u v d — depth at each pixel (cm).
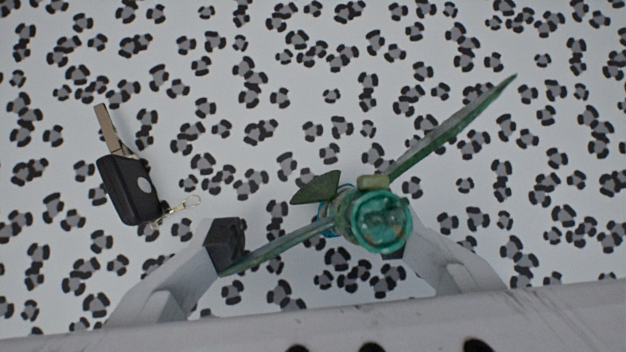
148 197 14.7
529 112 16.7
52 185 15.7
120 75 16.6
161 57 16.8
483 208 15.9
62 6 17.1
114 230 15.5
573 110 16.8
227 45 16.9
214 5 17.2
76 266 15.2
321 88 16.7
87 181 15.8
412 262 9.1
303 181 16.0
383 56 17.0
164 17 17.1
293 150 16.2
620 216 16.0
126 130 16.2
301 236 7.7
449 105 16.7
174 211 15.5
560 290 5.6
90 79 16.5
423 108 16.6
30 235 15.4
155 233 15.5
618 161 16.4
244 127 16.3
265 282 15.3
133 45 16.8
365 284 15.3
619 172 16.3
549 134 16.5
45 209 15.6
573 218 15.9
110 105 16.3
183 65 16.7
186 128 16.2
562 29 17.4
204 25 17.1
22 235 15.4
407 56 17.0
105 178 13.2
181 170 15.9
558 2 17.6
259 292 15.2
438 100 16.7
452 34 17.2
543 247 15.7
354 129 16.4
